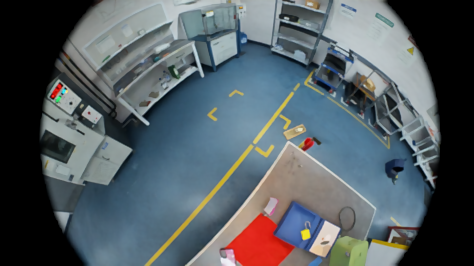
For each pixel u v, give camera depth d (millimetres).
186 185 1390
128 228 1060
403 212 761
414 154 1102
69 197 854
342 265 260
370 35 962
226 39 1972
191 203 1290
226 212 1242
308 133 1636
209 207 1270
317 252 370
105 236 902
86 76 762
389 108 1181
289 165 624
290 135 1612
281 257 409
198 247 1042
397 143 1407
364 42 1163
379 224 856
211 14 1321
